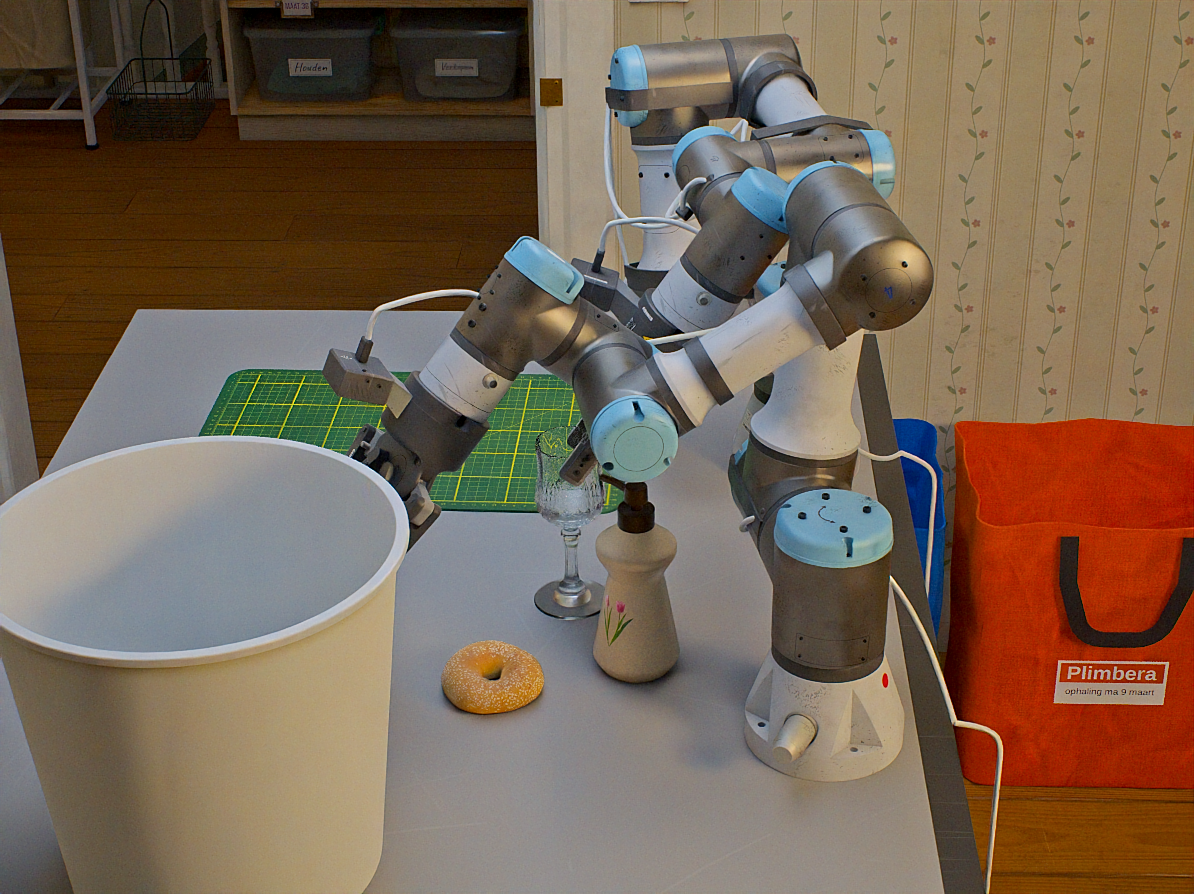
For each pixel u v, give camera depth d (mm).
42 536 1475
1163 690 2805
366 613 1356
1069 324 2953
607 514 1975
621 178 2878
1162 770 2881
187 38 6657
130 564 1540
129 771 1334
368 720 1410
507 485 2023
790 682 1593
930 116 2815
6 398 2980
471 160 5208
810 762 1595
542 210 2951
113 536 1525
